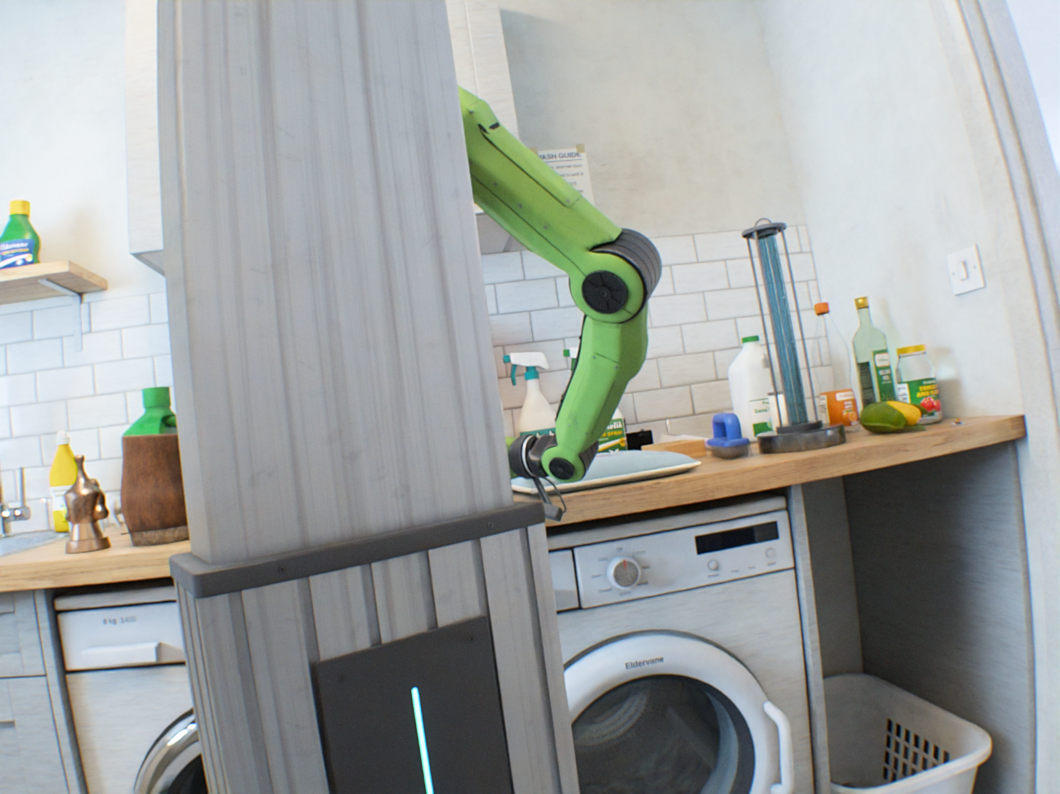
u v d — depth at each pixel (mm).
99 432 1553
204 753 456
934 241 1317
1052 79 3052
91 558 949
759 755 1026
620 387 842
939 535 1362
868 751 1520
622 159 1752
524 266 1691
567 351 1525
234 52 465
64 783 942
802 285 1758
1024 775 1106
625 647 1036
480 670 480
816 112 1655
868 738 1528
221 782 403
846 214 1602
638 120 1768
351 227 496
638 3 1807
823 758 1060
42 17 1645
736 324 1730
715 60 1811
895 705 1451
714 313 1725
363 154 510
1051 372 1059
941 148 1253
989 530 1213
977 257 1197
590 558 1073
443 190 545
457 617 479
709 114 1791
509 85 1392
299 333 463
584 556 1072
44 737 947
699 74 1801
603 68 1775
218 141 450
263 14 481
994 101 1099
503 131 762
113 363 1571
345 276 488
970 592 1272
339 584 437
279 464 443
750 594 1095
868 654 1645
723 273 1739
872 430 1246
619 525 1088
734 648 1084
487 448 531
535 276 1690
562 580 1065
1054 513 1055
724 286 1736
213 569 396
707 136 1783
